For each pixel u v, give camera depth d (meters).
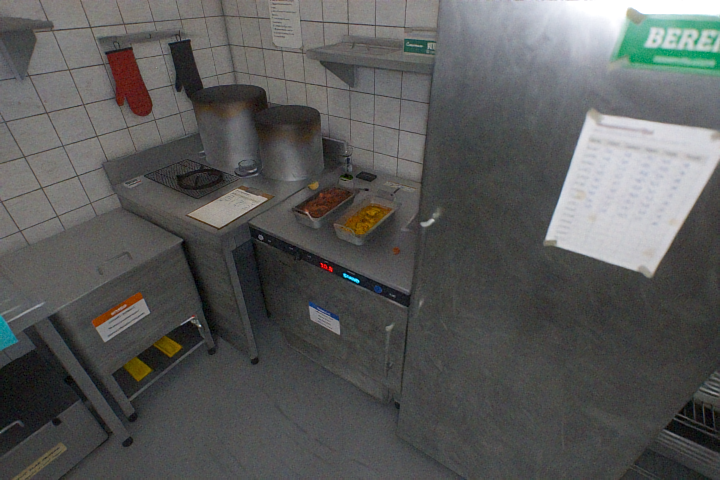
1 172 1.542
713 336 0.755
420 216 1.023
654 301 0.786
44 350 1.820
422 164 1.881
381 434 1.754
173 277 1.722
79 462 1.656
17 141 1.553
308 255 1.490
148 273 1.608
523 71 0.715
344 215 1.545
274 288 1.778
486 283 1.007
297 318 1.794
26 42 1.308
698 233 0.684
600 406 0.994
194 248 1.714
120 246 1.658
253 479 1.598
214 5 2.073
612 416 0.988
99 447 1.709
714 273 0.701
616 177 0.713
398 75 1.723
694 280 0.725
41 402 1.538
